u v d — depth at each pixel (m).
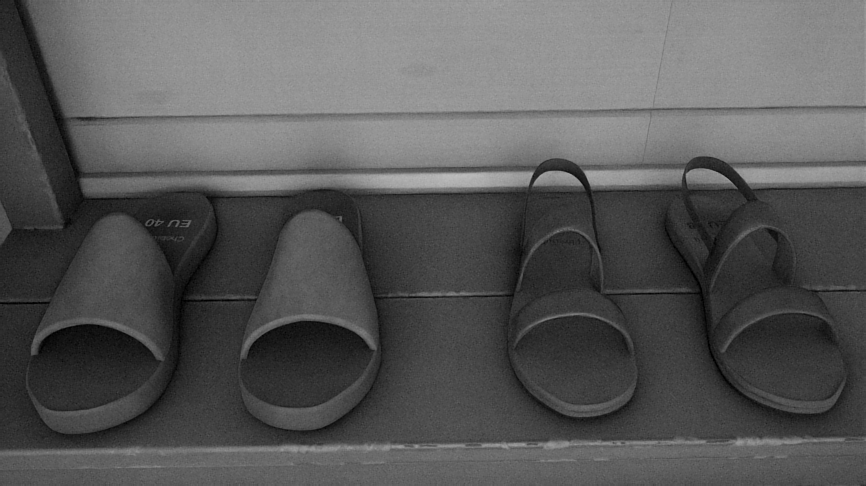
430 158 0.658
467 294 0.554
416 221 0.625
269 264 0.582
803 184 0.661
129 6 0.574
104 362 0.475
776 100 0.628
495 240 0.603
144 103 0.623
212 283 0.565
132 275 0.485
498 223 0.621
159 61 0.601
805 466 0.472
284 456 0.449
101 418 0.444
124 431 0.456
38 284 0.566
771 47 0.600
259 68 0.606
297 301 0.469
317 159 0.658
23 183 0.596
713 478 0.479
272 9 0.577
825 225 0.614
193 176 0.657
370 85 0.616
